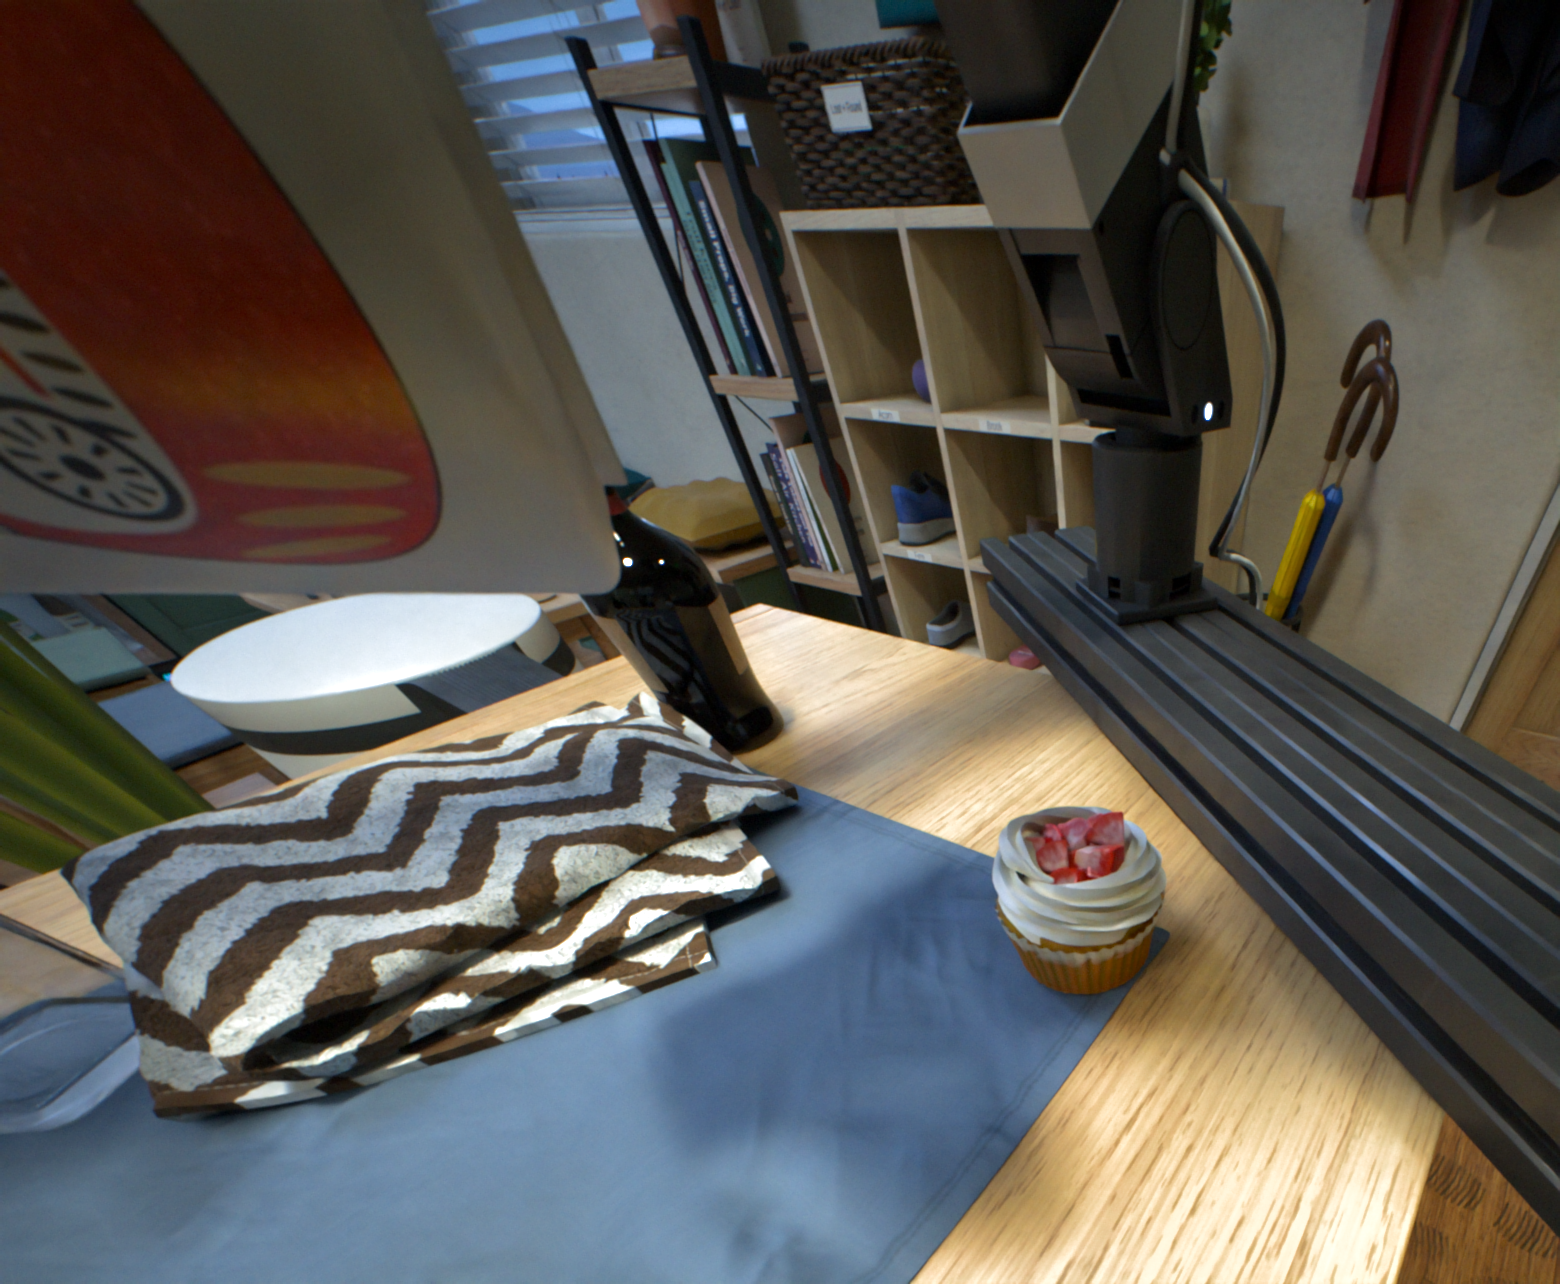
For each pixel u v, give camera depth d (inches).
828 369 44.51
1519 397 37.09
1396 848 7.74
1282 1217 6.45
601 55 50.27
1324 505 39.69
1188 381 9.57
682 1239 5.78
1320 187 34.93
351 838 8.34
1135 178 7.79
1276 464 45.03
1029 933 7.32
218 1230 6.36
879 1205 6.51
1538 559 41.99
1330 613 50.44
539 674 23.38
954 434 44.65
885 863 10.13
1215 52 33.32
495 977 7.71
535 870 8.25
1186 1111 7.25
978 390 44.86
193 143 2.10
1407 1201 6.56
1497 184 30.78
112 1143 6.98
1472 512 41.84
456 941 7.70
